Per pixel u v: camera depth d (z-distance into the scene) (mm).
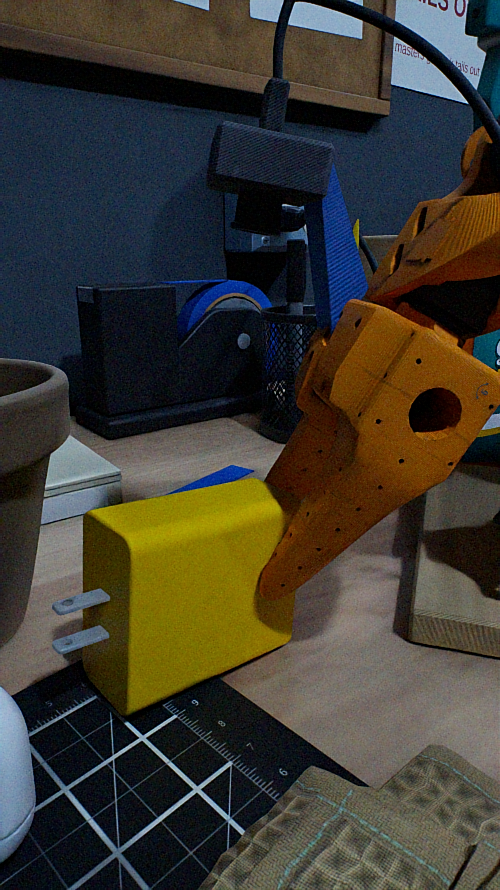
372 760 178
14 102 481
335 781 152
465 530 288
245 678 212
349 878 128
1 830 136
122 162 543
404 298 199
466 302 183
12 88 478
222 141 178
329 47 631
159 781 168
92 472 346
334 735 187
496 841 135
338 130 680
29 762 142
